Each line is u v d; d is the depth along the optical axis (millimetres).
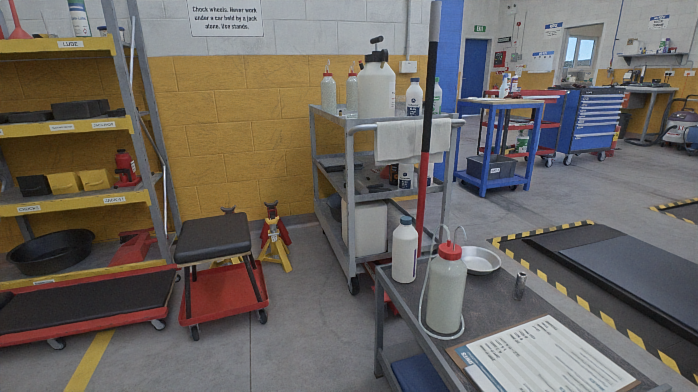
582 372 635
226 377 1164
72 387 1115
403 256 914
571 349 692
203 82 1892
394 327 1394
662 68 4940
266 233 2075
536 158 4210
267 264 1896
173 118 1907
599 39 9457
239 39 1873
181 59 1820
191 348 1295
